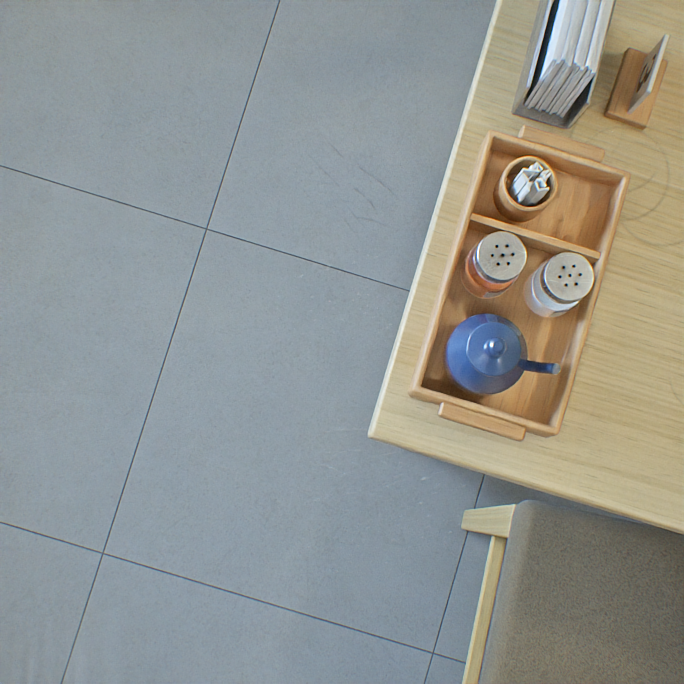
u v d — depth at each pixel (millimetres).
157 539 1788
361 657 1784
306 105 1865
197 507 1796
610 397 1110
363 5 1885
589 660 1363
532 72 1060
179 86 1859
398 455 1817
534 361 1055
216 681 1771
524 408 1099
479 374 1039
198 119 1855
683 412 1112
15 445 1793
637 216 1128
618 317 1118
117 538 1786
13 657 1762
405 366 1104
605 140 1134
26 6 1860
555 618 1366
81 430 1799
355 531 1803
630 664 1364
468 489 1816
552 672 1359
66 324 1814
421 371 1064
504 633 1363
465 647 1793
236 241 1838
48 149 1839
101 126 1847
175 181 1843
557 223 1118
